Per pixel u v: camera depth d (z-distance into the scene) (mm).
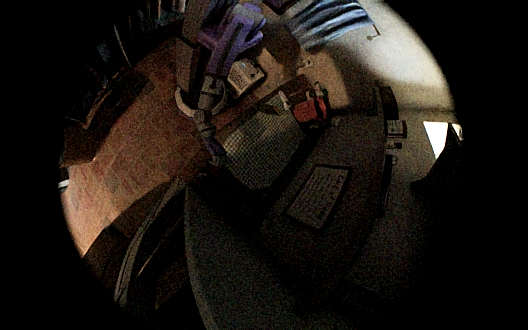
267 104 689
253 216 552
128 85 693
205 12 210
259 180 753
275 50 895
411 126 356
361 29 279
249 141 699
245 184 703
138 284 125
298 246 455
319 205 545
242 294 110
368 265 206
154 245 405
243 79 1103
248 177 711
